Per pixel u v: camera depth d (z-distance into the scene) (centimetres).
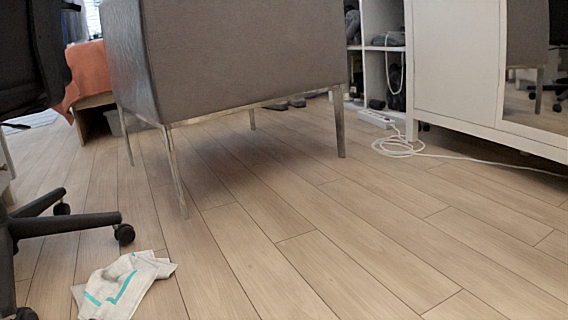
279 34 101.9
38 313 64.2
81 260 83.8
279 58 104.3
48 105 65.9
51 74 66.5
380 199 102.3
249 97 102.1
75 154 180.3
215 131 192.8
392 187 108.8
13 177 123.8
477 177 108.6
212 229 95.2
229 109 102.5
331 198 106.1
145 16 78.7
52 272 78.8
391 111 185.4
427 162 124.8
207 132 192.6
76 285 68.0
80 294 67.4
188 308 66.4
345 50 120.4
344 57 120.8
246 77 99.4
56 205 105.7
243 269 77.5
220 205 108.4
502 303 57.1
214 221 99.3
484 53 102.5
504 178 105.5
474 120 113.6
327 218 95.3
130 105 113.3
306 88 114.1
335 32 115.1
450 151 133.0
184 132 198.0
